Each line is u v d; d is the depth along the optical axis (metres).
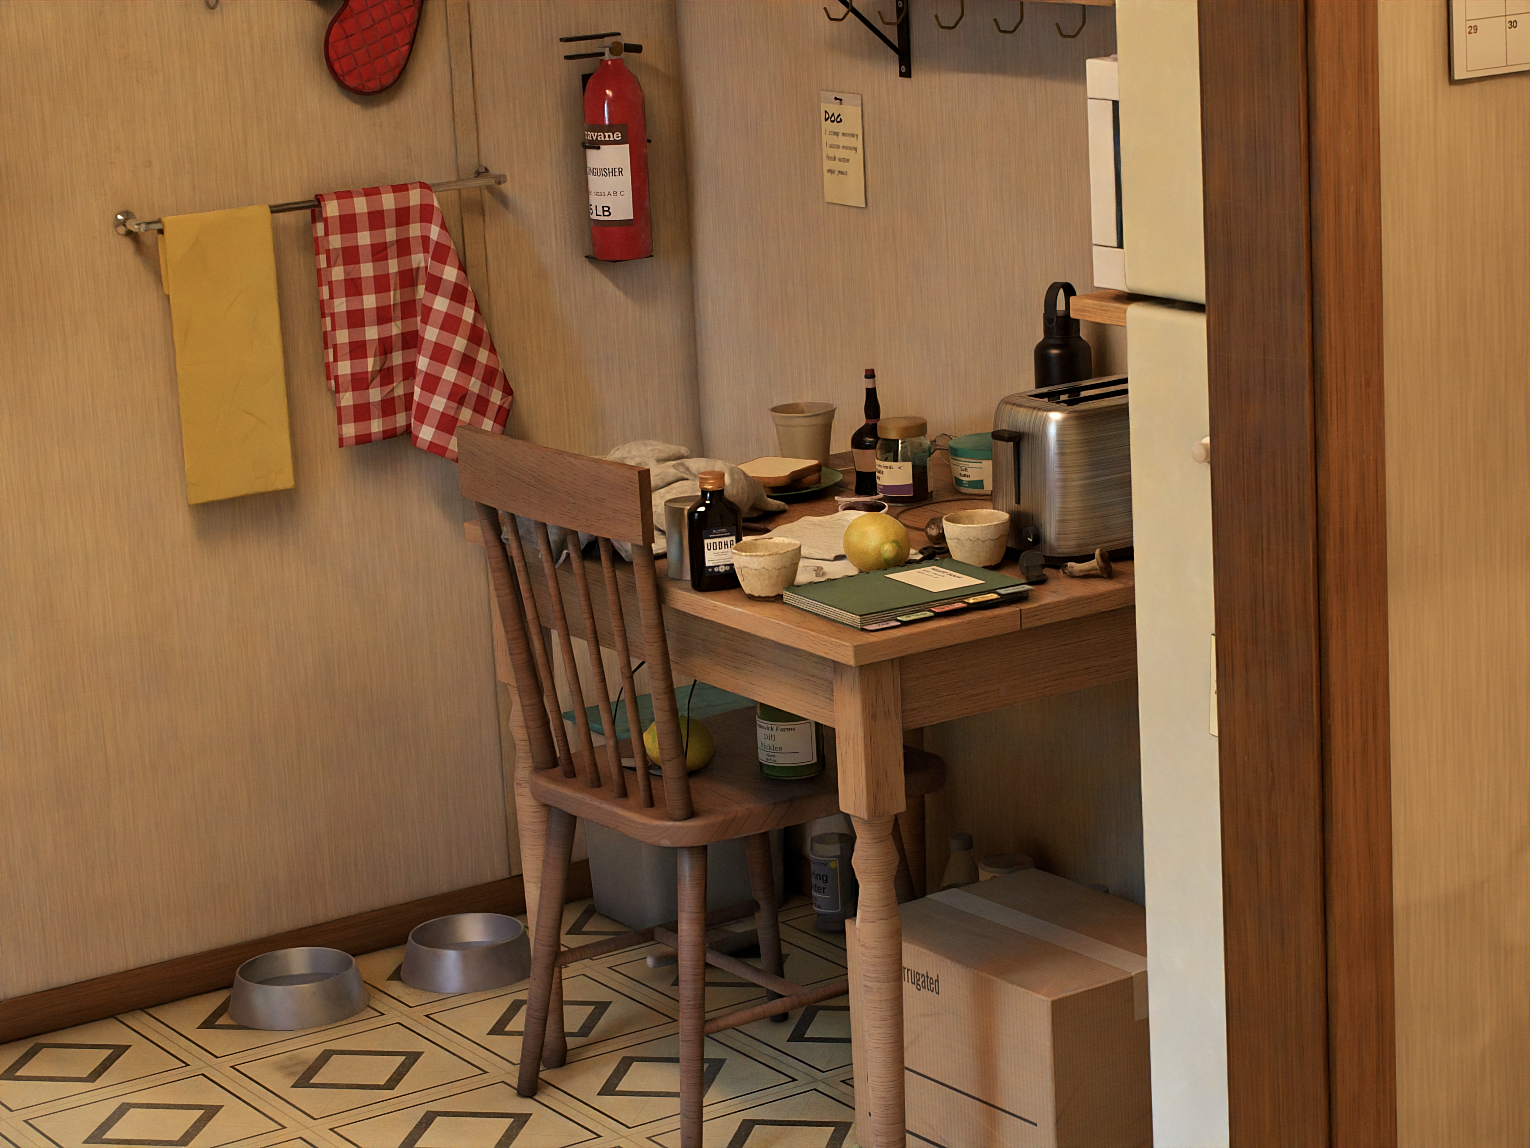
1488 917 2.683
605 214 5.463
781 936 5.495
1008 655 4.306
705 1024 4.604
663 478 4.676
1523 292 2.600
